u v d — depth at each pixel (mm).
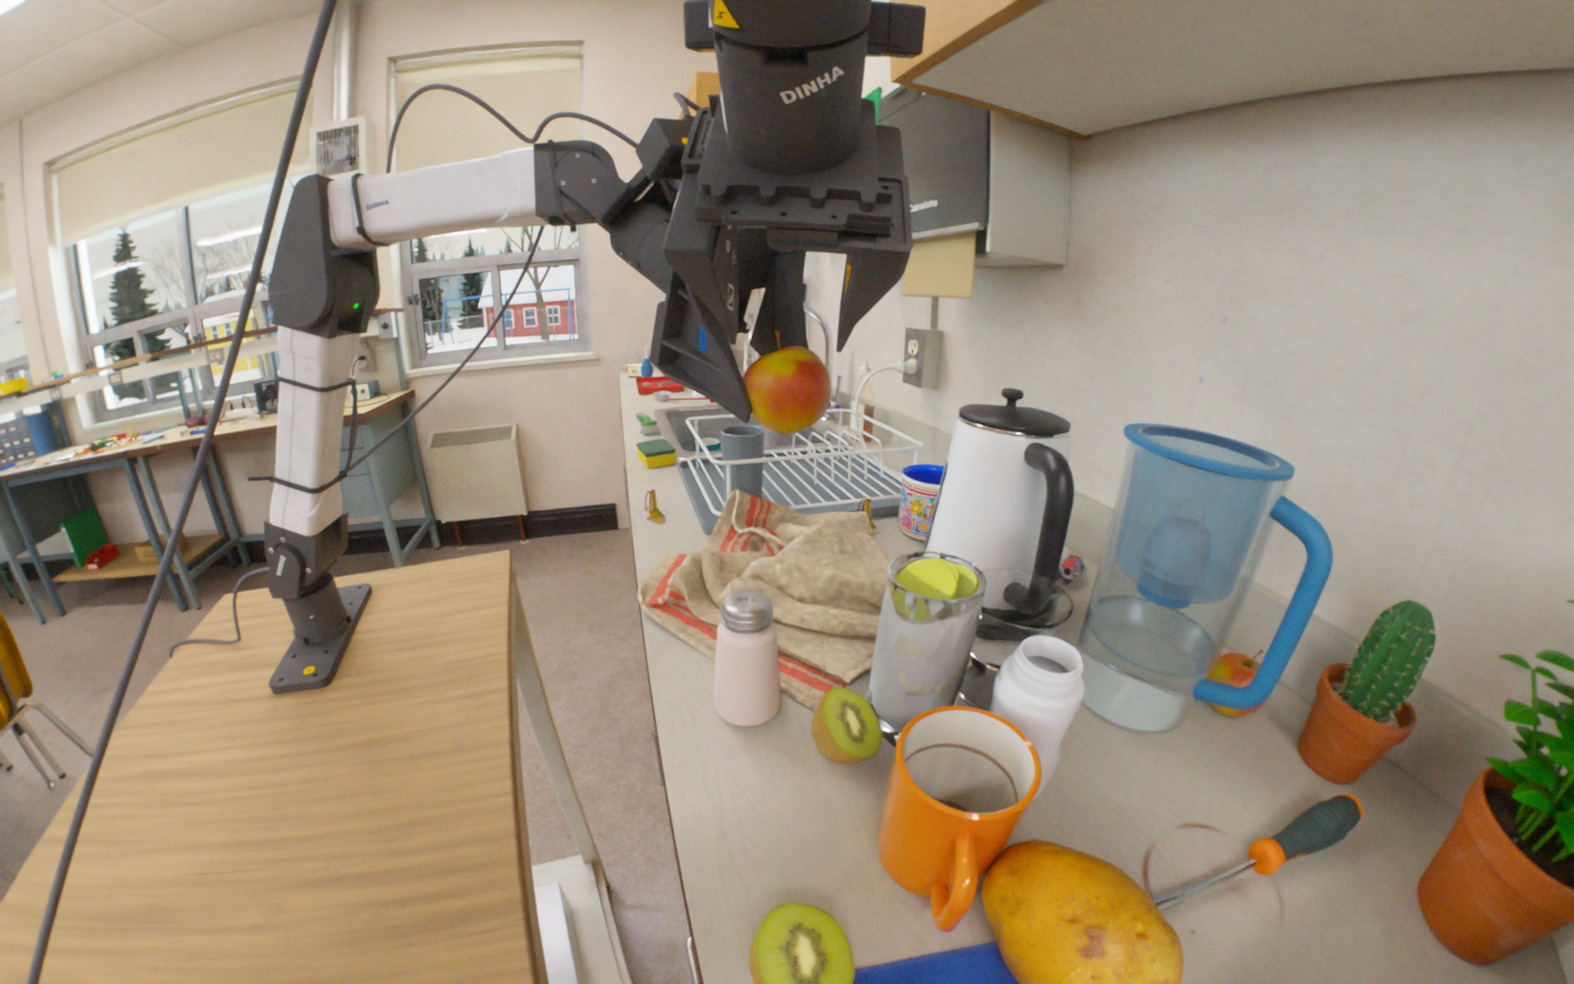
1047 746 272
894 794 248
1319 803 211
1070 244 604
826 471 977
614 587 2264
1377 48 155
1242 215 363
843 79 147
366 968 180
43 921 55
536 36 1843
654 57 2022
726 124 179
